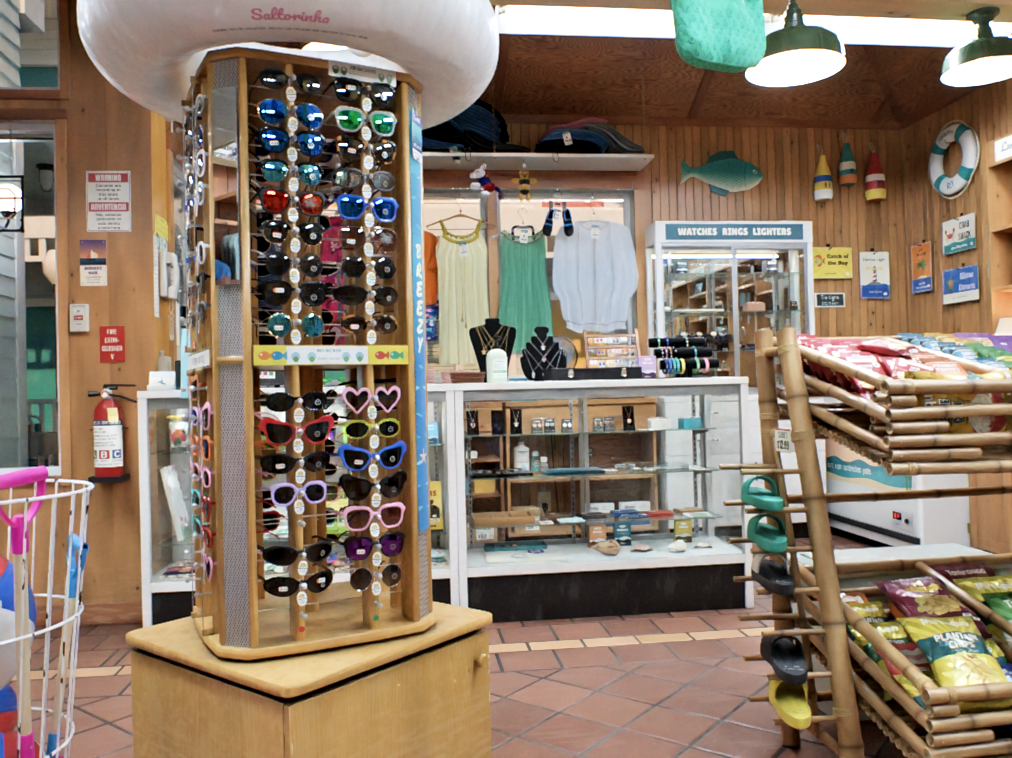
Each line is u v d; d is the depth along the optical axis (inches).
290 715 60.33
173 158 151.61
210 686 66.53
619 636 122.57
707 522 152.45
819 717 72.83
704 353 144.09
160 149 142.40
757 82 117.73
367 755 66.02
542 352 142.94
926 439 67.46
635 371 134.45
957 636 68.79
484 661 75.93
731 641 118.53
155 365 136.96
